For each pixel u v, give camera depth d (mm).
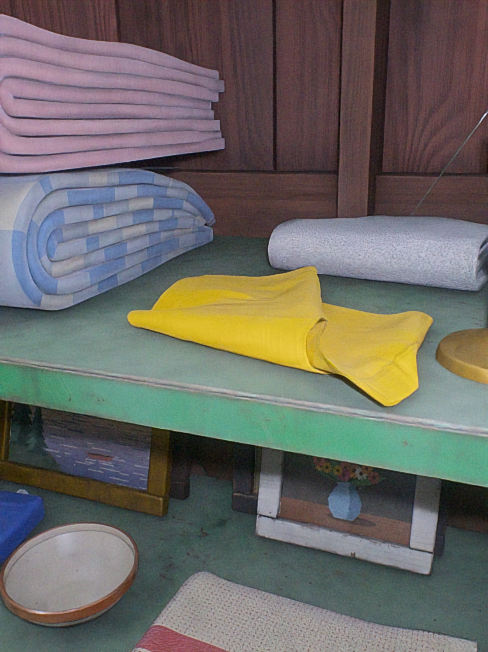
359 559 751
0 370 410
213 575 708
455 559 757
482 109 747
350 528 763
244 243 757
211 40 841
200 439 924
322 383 360
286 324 383
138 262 607
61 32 917
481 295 525
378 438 324
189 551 780
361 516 757
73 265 513
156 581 730
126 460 866
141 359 401
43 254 471
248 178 833
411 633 625
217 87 675
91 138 507
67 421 900
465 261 509
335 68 792
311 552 773
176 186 678
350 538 753
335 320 461
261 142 859
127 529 823
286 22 797
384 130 795
